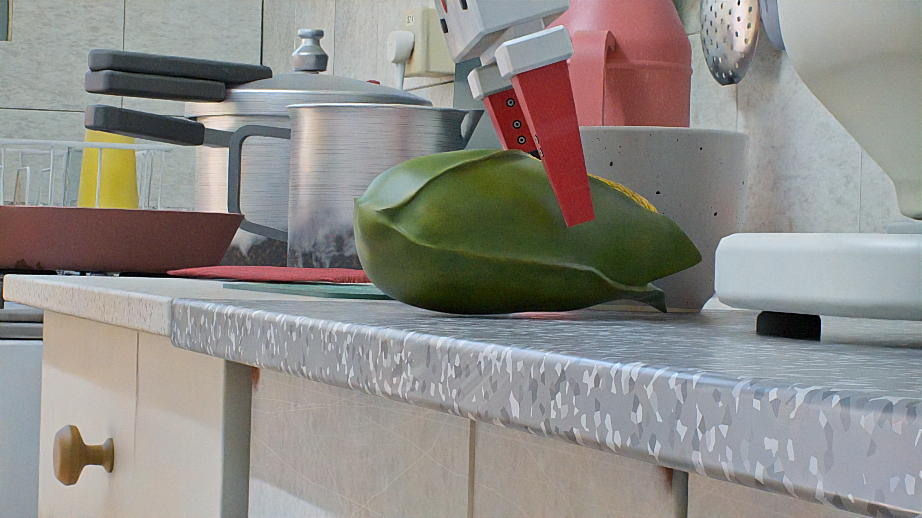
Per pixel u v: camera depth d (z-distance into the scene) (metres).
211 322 0.954
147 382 1.235
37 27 3.189
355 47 2.810
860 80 0.702
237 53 3.273
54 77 3.197
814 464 0.437
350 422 0.884
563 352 0.575
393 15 2.658
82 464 1.321
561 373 0.566
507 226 0.855
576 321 0.842
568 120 0.854
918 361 0.576
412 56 2.439
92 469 1.398
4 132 3.177
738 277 0.738
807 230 1.650
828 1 0.699
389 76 2.667
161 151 2.898
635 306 1.020
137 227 1.734
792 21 0.725
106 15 3.217
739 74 1.707
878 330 0.837
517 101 0.945
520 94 0.855
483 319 0.834
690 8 1.856
